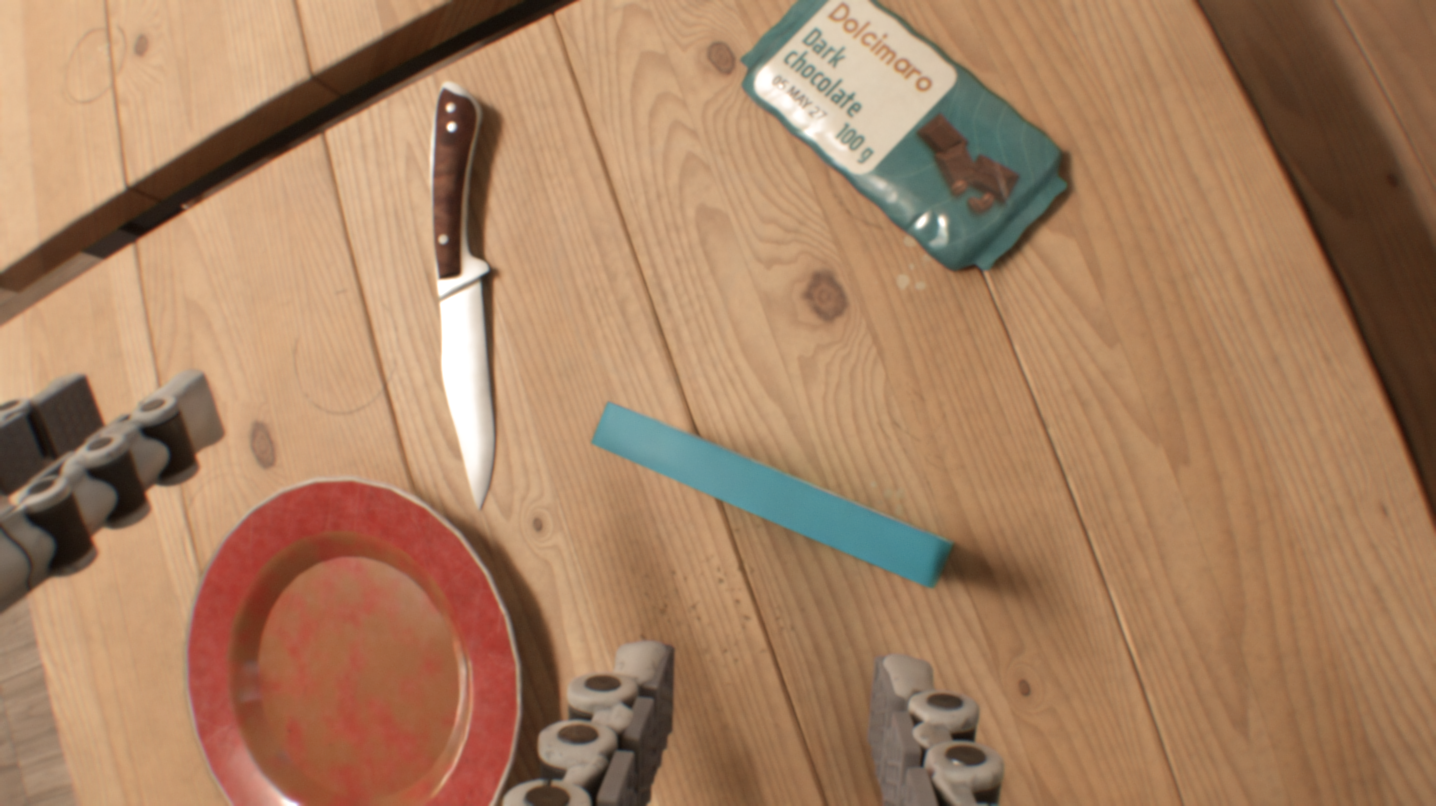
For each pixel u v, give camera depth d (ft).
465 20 1.898
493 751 1.555
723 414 1.597
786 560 1.546
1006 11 1.570
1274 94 2.380
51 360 1.960
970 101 1.533
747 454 1.581
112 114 2.005
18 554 0.749
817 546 1.538
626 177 1.687
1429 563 1.318
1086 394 1.472
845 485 1.540
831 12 1.604
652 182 1.675
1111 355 1.470
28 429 0.973
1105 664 1.417
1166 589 1.410
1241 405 1.415
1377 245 2.277
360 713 1.667
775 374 1.586
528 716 1.611
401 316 1.756
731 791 1.521
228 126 1.920
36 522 0.774
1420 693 1.298
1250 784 1.343
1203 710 1.374
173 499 1.832
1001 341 1.511
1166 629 1.402
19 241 2.032
